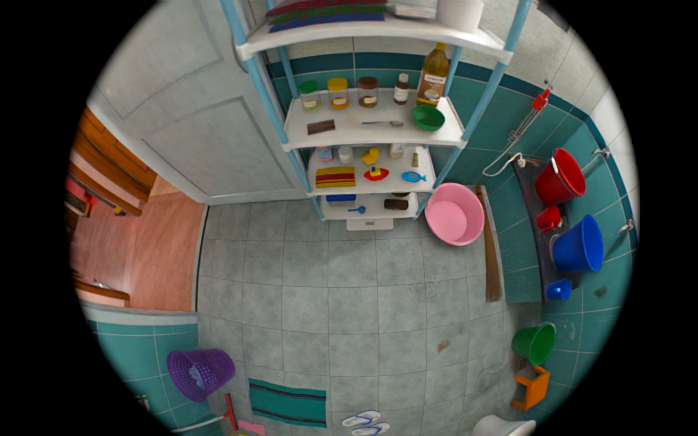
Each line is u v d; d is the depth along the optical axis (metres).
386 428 0.753
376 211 1.252
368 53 0.544
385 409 0.839
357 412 0.839
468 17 0.249
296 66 0.580
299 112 0.661
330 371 0.972
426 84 0.547
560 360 0.568
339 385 0.931
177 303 1.127
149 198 1.547
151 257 1.279
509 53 0.257
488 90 0.381
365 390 0.910
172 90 0.455
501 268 1.149
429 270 1.192
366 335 1.061
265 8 0.346
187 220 1.408
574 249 0.571
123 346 0.358
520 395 0.694
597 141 0.482
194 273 1.230
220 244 1.313
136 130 0.544
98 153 0.733
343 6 0.252
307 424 0.787
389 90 0.685
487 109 0.722
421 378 0.918
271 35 0.289
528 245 0.893
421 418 0.779
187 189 1.202
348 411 0.844
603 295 0.405
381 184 0.927
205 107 0.585
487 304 1.067
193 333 0.994
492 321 1.015
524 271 0.906
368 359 0.998
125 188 1.183
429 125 0.610
